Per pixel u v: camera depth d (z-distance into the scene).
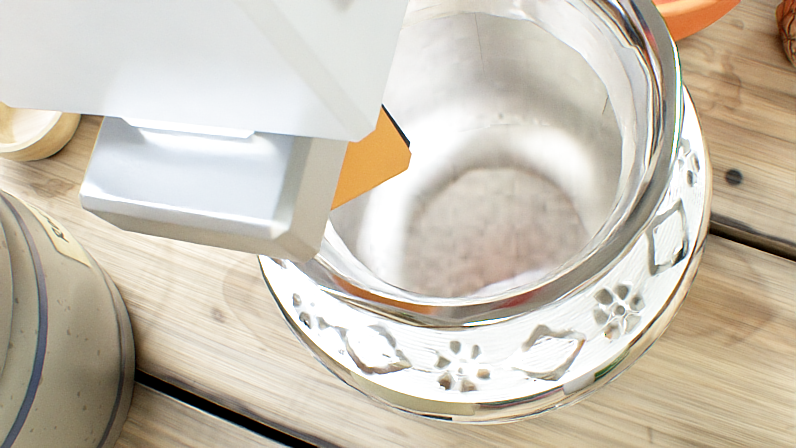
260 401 0.275
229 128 0.099
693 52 0.280
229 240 0.105
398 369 0.187
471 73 0.262
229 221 0.100
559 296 0.152
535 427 0.256
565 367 0.181
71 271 0.249
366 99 0.087
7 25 0.080
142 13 0.071
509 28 0.243
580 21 0.184
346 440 0.266
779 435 0.241
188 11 0.069
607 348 0.181
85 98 0.097
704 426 0.247
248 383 0.277
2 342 0.204
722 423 0.246
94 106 0.099
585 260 0.153
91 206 0.108
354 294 0.159
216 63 0.079
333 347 0.193
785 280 0.254
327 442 0.267
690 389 0.251
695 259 0.187
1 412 0.211
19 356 0.215
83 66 0.087
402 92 0.262
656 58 0.162
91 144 0.314
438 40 0.249
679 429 0.248
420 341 0.185
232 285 0.287
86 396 0.245
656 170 0.155
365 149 0.125
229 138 0.103
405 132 0.272
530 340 0.180
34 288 0.225
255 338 0.281
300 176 0.100
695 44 0.281
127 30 0.076
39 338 0.223
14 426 0.217
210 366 0.281
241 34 0.071
